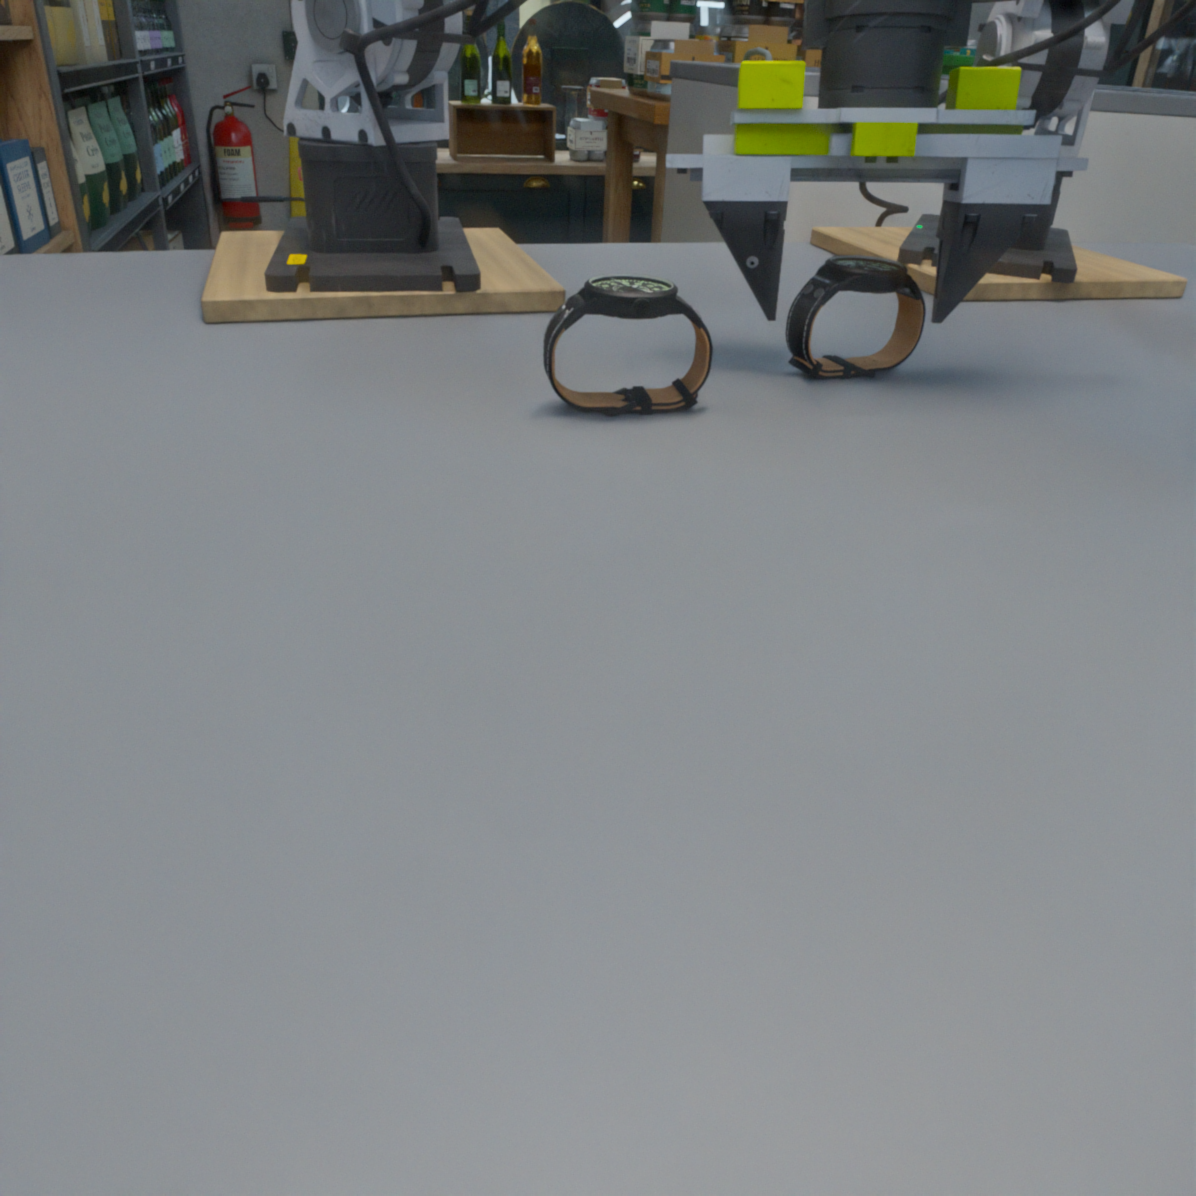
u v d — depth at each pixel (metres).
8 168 1.684
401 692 0.254
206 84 3.664
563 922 0.190
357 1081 0.159
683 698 0.257
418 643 0.274
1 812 0.209
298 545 0.322
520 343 0.543
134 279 0.643
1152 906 0.199
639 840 0.210
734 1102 0.159
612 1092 0.159
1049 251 0.744
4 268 0.660
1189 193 1.566
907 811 0.222
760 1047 0.168
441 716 0.245
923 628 0.293
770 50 1.996
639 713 0.250
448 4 0.518
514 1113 0.155
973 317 0.646
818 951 0.186
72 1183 0.142
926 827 0.217
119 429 0.406
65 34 2.091
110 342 0.515
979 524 0.360
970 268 0.482
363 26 0.546
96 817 0.209
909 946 0.188
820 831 0.215
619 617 0.291
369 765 0.228
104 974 0.174
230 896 0.192
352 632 0.278
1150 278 0.722
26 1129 0.149
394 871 0.200
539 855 0.205
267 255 0.652
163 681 0.253
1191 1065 0.167
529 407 0.450
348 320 0.571
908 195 1.461
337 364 0.496
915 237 0.768
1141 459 0.427
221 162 3.677
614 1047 0.167
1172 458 0.430
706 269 0.742
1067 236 0.815
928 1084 0.163
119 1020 0.166
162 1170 0.145
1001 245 0.473
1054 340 0.603
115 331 0.534
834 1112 0.158
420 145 0.600
